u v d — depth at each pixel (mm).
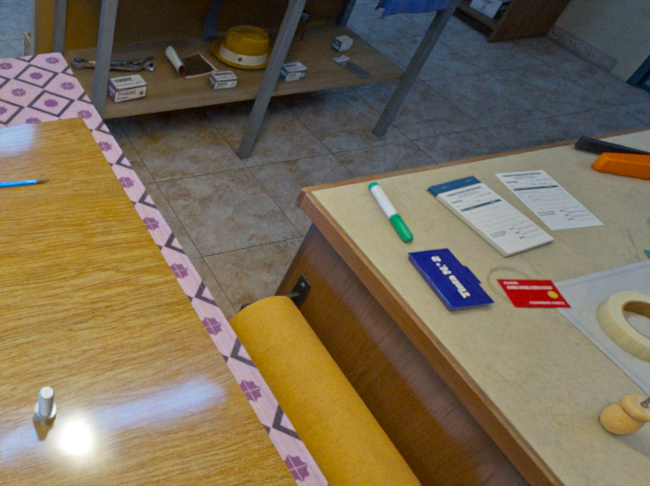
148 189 2404
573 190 1061
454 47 3375
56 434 794
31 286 967
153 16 2583
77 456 775
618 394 773
